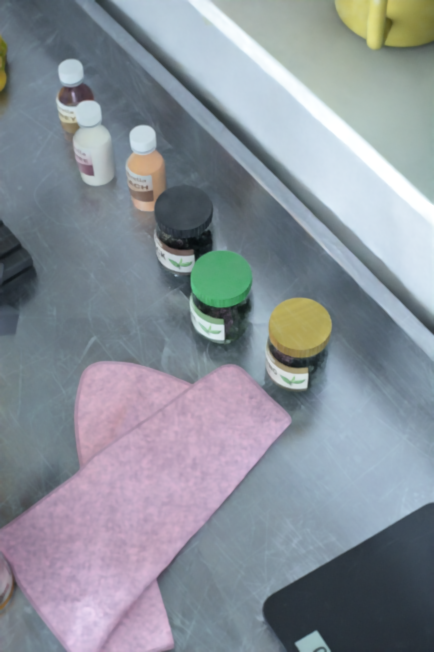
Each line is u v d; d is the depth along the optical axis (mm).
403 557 1117
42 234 1352
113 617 1087
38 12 1554
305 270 1285
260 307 1294
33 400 1237
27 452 1204
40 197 1382
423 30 639
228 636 1097
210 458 1192
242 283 1190
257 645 1091
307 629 1081
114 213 1366
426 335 1154
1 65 1458
